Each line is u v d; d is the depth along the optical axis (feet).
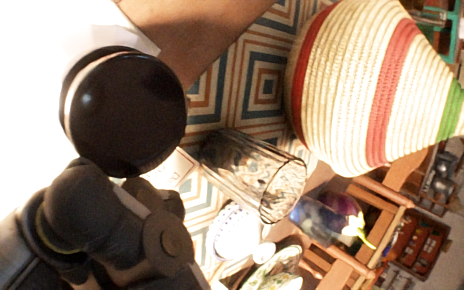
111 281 0.244
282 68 1.008
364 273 2.032
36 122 0.505
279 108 1.086
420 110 0.738
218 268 1.205
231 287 1.421
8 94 0.439
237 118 0.941
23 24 0.410
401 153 0.884
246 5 0.788
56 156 0.564
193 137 0.838
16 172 0.501
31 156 0.519
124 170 0.260
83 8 0.485
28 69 0.454
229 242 0.971
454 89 0.706
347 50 0.726
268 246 0.937
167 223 0.237
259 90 0.965
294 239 1.767
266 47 0.908
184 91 0.279
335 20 0.812
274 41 0.924
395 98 0.739
